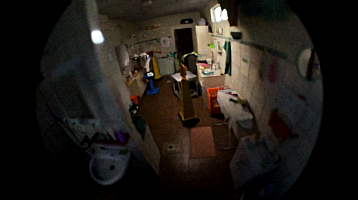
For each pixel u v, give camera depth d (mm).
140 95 3819
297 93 605
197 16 4161
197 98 3419
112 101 837
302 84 542
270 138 983
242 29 1325
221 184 1351
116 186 1217
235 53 1763
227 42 1878
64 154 1057
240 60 1623
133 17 3211
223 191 1248
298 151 547
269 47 876
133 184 1468
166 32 4581
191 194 1297
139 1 1771
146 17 3817
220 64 2757
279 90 836
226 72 2257
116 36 2843
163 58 4865
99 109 811
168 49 4999
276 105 897
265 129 1035
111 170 1067
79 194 921
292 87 658
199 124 2530
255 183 1021
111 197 1024
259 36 992
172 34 4616
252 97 1400
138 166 1458
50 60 612
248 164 912
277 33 700
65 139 1155
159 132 2469
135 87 3659
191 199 1229
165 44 4753
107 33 2044
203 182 1437
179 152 1986
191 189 1366
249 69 1391
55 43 540
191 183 1452
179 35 6335
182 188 1397
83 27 519
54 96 832
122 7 1834
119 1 1448
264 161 758
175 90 4004
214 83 2619
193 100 3358
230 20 1278
